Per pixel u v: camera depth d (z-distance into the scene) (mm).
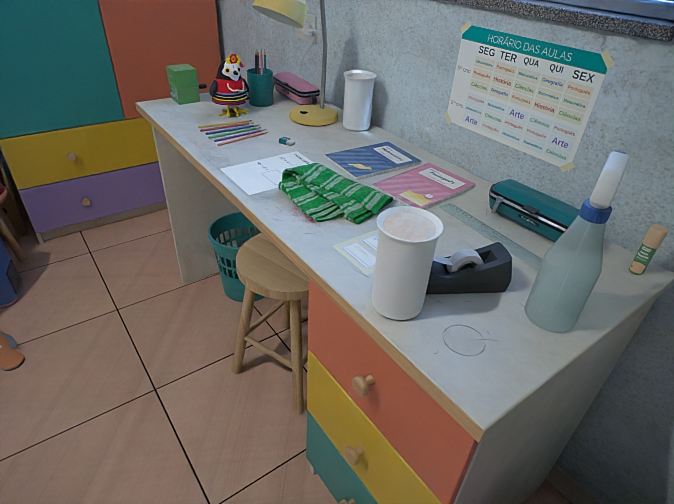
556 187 953
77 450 1230
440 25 1063
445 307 694
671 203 789
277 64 1712
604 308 712
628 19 747
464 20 1007
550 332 662
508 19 924
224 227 1741
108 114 1870
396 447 743
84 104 1800
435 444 644
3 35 1551
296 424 1331
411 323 662
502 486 855
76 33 1670
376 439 794
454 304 701
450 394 563
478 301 710
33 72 1651
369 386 753
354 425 851
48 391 1377
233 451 1252
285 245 812
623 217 862
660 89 750
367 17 1249
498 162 1050
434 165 1101
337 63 1418
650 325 884
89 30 1689
